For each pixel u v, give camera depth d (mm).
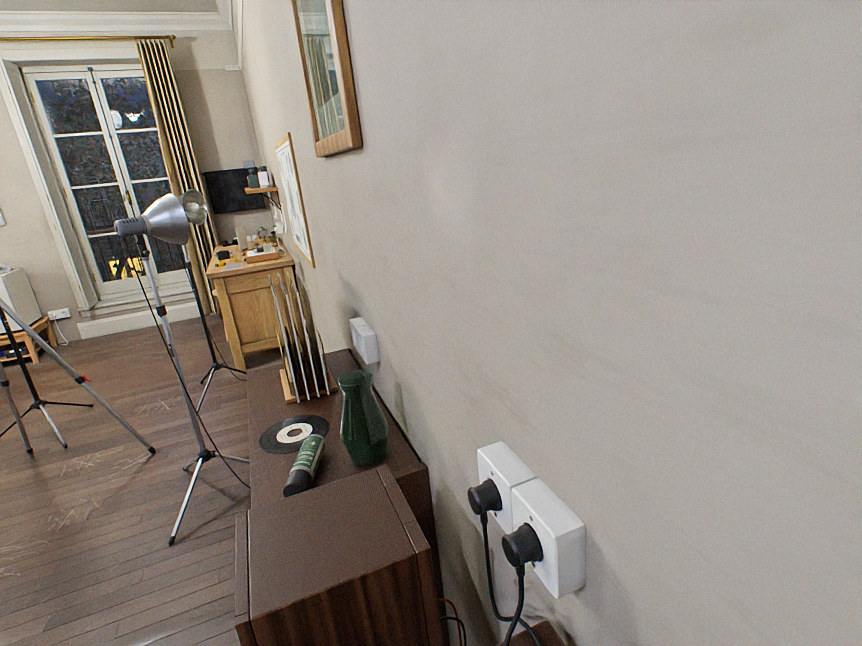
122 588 1702
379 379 1309
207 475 2307
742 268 256
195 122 4619
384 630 612
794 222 227
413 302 847
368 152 918
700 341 291
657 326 321
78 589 1717
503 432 598
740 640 312
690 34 256
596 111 332
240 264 3440
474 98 489
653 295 319
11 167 4182
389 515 668
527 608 648
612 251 347
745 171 243
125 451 2598
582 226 372
